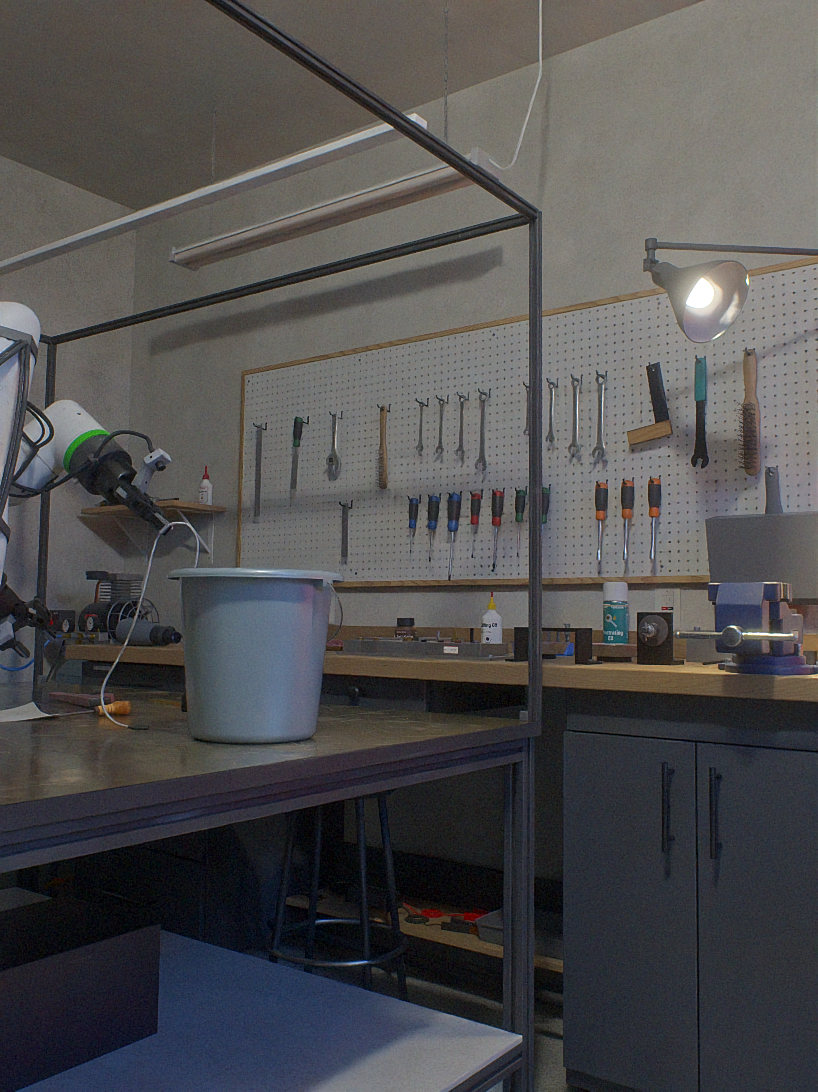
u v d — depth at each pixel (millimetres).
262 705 1527
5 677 3592
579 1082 2029
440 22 2809
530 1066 1884
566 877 2059
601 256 2825
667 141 2728
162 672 2873
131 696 2418
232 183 1932
